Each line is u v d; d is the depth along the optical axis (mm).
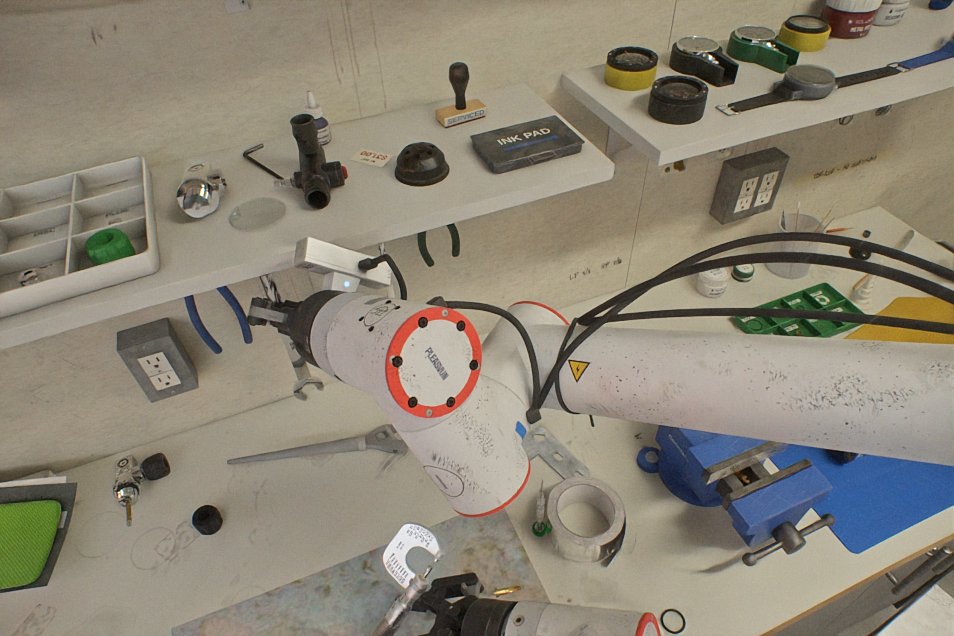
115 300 553
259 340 954
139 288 562
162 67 653
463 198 644
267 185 676
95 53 620
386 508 904
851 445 393
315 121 714
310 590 823
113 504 924
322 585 827
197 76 673
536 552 849
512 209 977
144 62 643
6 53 595
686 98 712
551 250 1074
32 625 803
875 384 373
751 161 1088
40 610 815
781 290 1198
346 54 721
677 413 453
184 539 881
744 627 769
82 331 823
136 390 925
